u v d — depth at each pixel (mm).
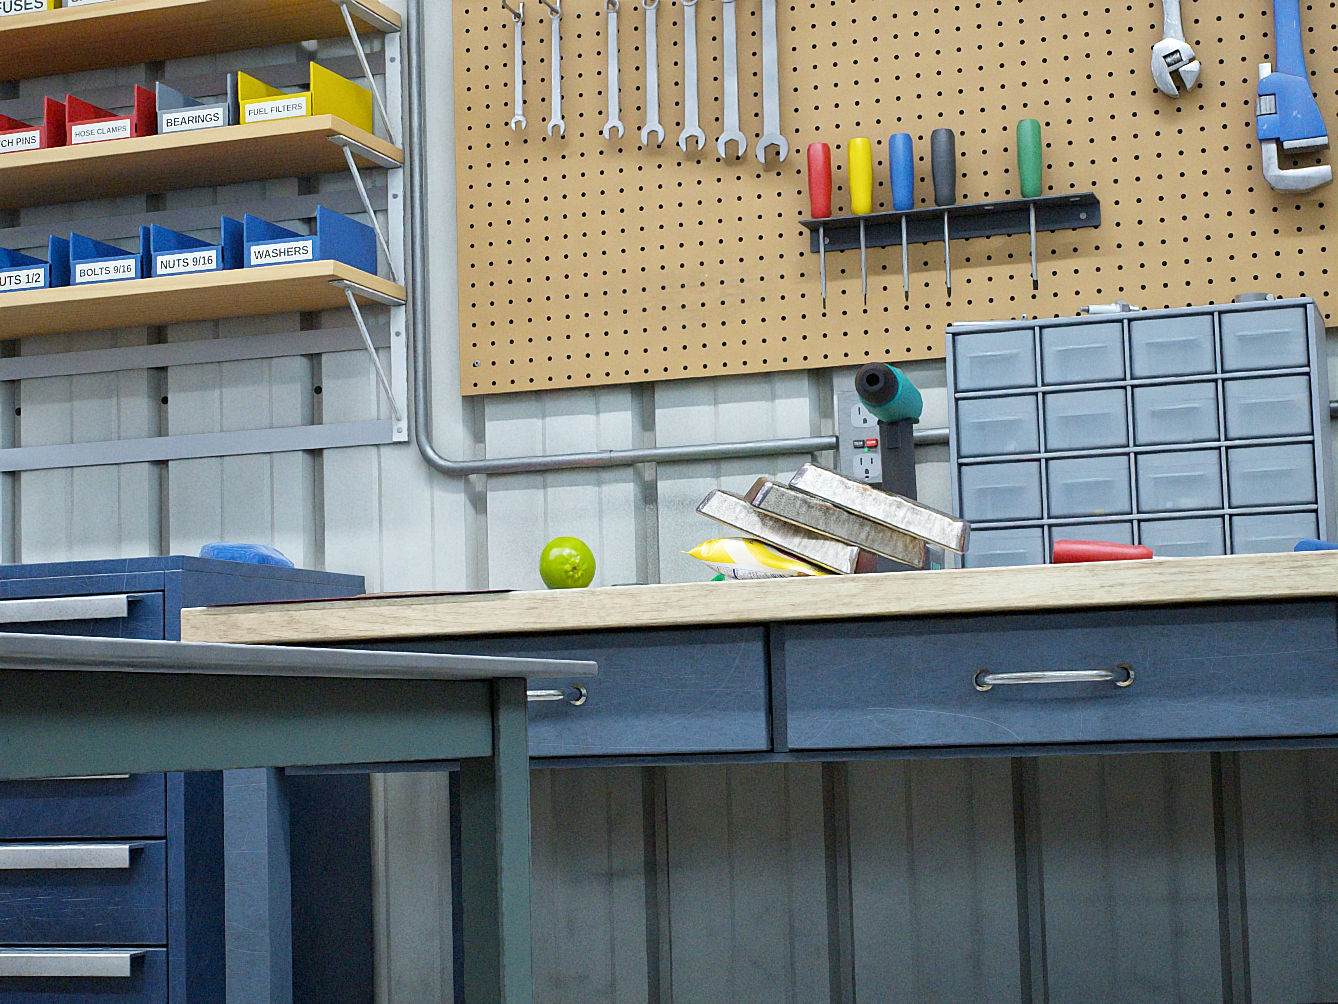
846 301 2929
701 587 2300
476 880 1321
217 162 3120
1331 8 2770
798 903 2913
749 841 2939
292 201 3210
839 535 2325
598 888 2997
